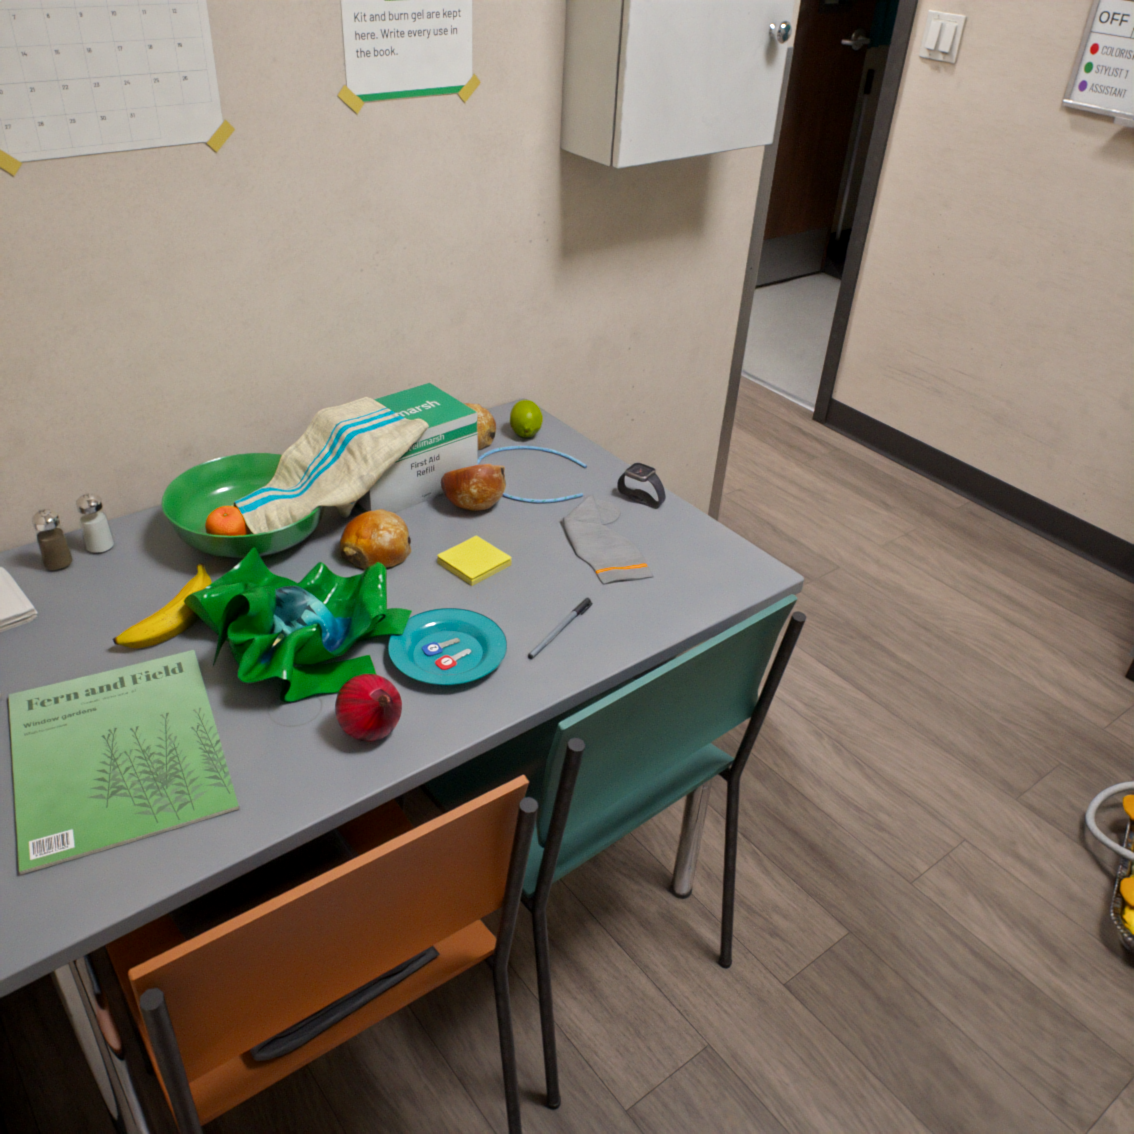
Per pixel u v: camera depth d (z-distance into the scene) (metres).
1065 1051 1.685
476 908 1.182
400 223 1.584
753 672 1.430
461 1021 1.677
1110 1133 1.579
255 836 1.053
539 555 1.493
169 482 1.553
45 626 1.309
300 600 1.297
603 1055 1.642
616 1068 1.625
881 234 3.103
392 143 1.512
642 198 1.866
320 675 1.251
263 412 1.595
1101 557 2.872
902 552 2.885
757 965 1.788
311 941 1.017
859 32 4.170
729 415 2.345
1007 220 2.777
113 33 1.221
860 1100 1.602
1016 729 2.312
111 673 1.235
